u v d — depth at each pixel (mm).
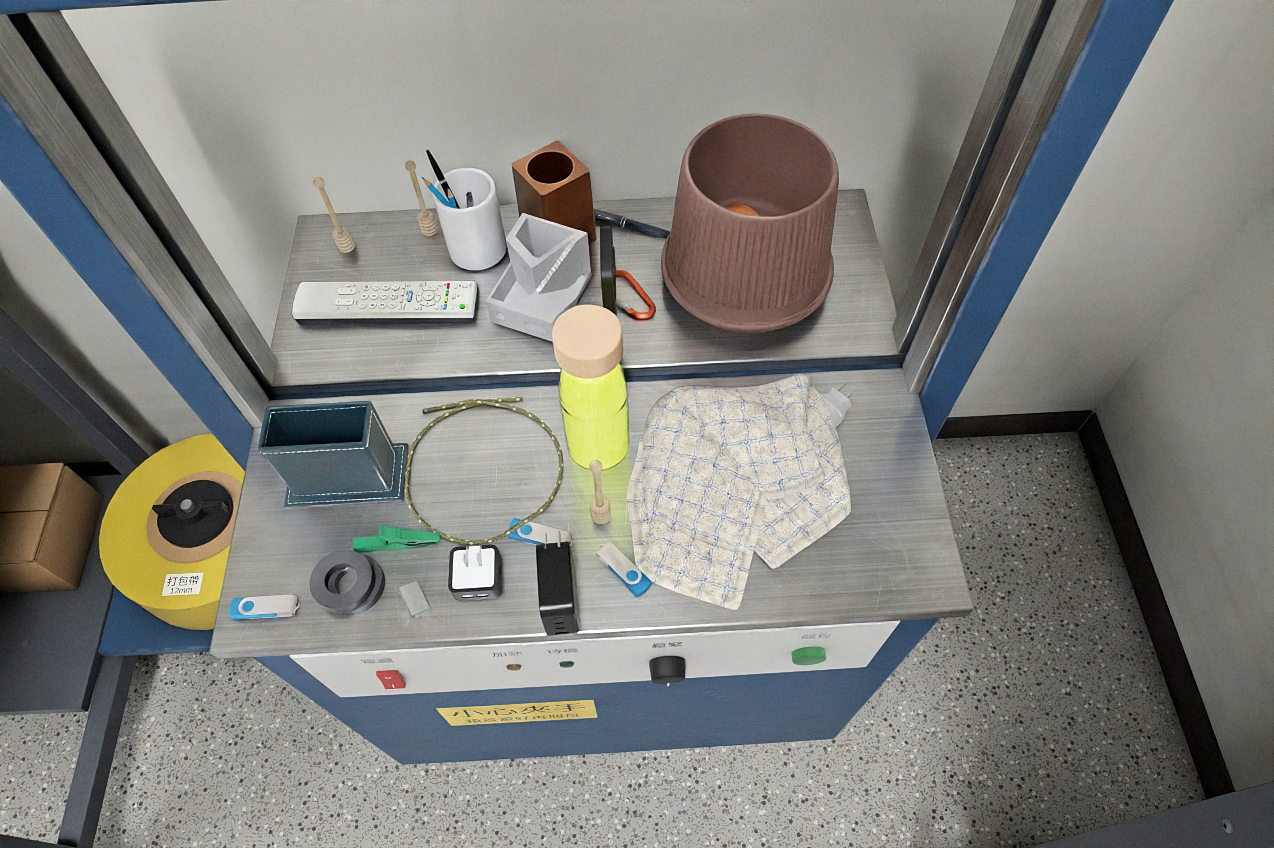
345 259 1045
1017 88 666
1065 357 1604
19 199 633
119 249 684
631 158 1142
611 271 839
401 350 974
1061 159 660
